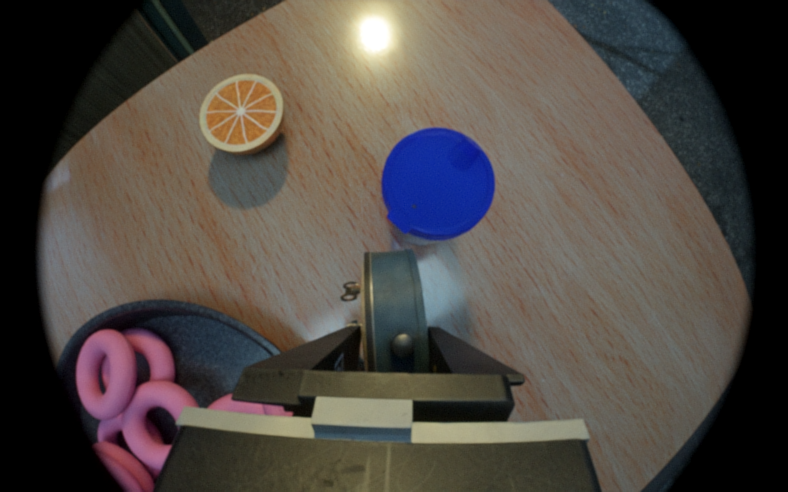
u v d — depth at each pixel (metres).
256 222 0.282
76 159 0.279
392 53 0.310
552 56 0.321
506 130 0.306
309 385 0.074
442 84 0.309
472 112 0.307
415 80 0.308
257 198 0.285
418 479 0.061
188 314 0.265
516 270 0.290
